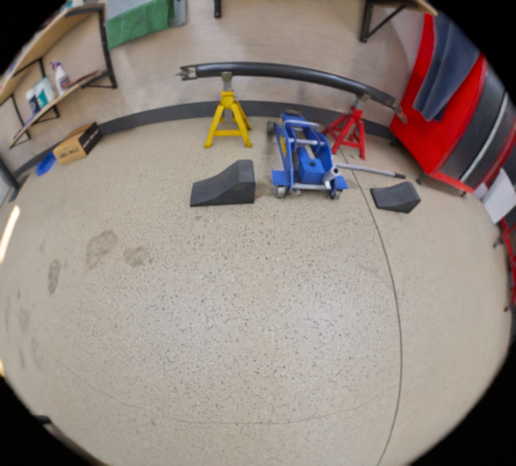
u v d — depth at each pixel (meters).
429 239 0.503
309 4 0.299
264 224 0.515
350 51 0.486
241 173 0.481
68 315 0.313
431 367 0.233
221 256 0.459
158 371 0.290
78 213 0.515
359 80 0.620
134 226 0.496
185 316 0.373
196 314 0.378
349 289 0.416
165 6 0.244
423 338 0.305
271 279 0.431
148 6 0.214
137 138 0.779
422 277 0.420
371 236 0.504
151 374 0.283
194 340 0.344
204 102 0.795
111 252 0.444
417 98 0.439
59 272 0.380
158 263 0.439
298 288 0.420
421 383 0.211
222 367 0.314
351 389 0.266
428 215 0.573
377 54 0.447
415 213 0.571
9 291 0.240
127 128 0.855
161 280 0.416
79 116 0.662
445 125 0.381
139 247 0.460
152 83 0.648
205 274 0.432
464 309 0.312
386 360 0.296
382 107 0.724
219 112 0.611
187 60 0.575
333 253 0.471
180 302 0.390
